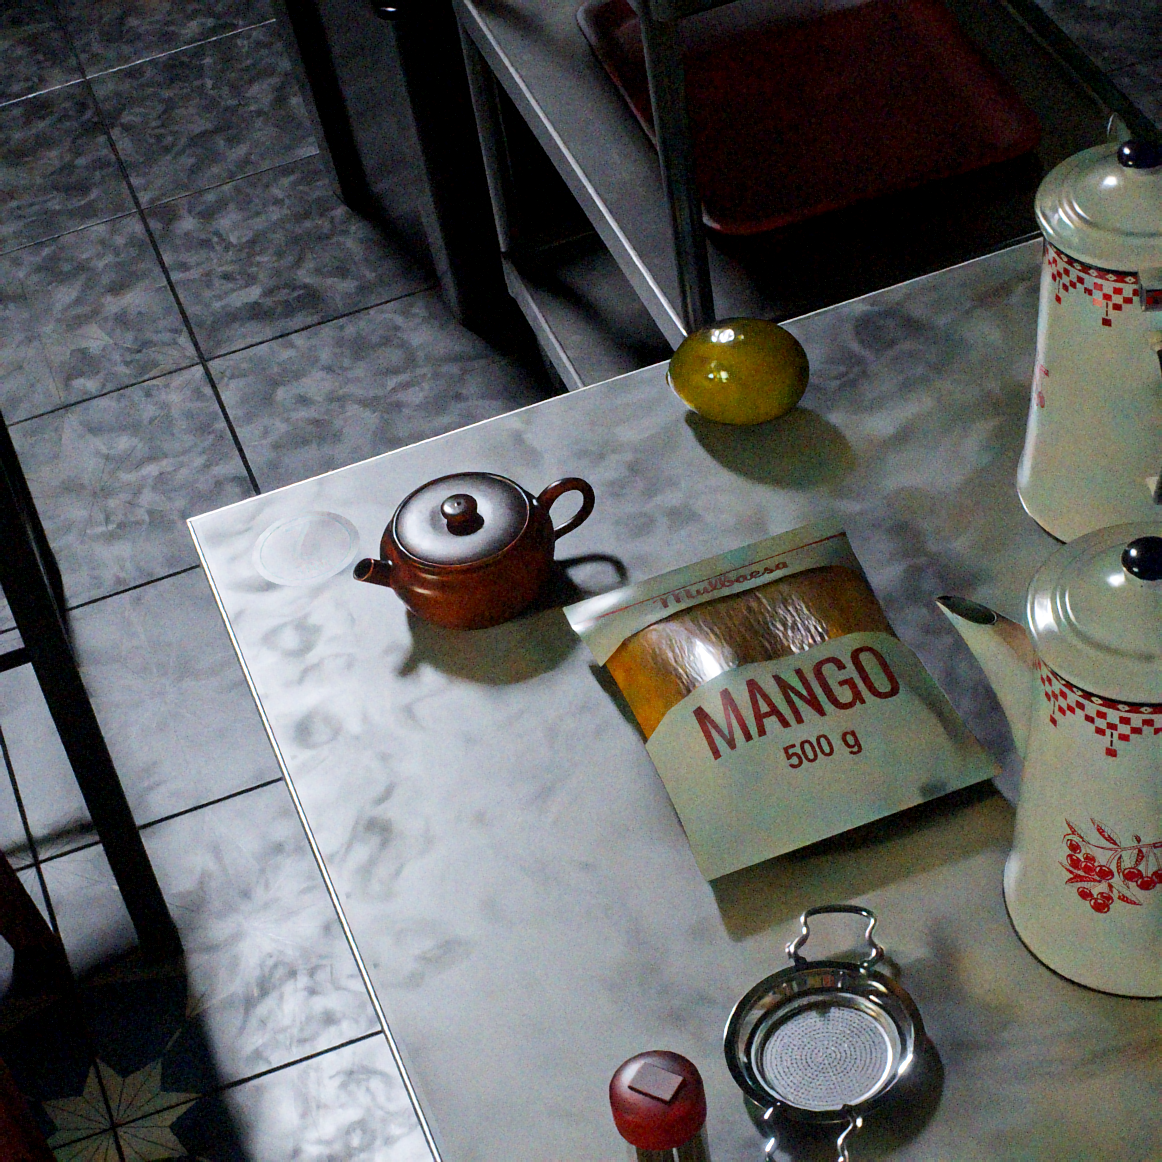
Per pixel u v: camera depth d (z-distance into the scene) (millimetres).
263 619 1465
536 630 1432
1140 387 1346
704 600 1374
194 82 3227
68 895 2331
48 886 2341
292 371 2807
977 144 2157
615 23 2341
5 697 2516
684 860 1307
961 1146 1171
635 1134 1120
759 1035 1223
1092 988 1219
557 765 1362
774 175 2161
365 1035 2184
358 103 2819
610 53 2281
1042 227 1326
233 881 2319
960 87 2211
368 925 1303
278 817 2366
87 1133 2147
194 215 3030
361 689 1417
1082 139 2148
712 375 1489
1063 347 1359
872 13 2310
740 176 2166
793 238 2103
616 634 1378
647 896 1294
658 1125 1112
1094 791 1150
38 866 2361
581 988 1260
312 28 2834
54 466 2747
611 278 2602
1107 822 1157
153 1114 2154
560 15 2374
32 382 2851
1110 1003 1215
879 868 1288
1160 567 1106
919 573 1426
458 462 1536
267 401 2777
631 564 1459
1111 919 1191
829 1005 1233
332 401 2764
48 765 2446
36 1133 1995
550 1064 1231
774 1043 1222
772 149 2186
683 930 1277
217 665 2511
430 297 2866
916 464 1486
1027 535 1436
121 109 3206
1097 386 1355
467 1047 1244
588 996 1256
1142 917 1185
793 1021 1230
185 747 2441
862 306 1589
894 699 1309
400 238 2932
